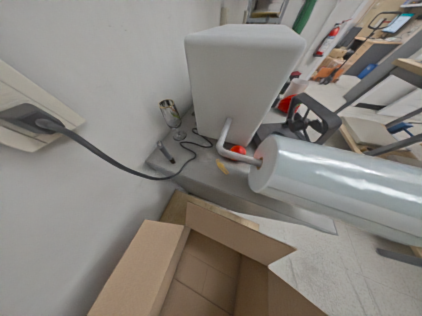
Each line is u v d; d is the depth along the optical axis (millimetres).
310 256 801
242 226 232
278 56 139
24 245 150
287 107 433
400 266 766
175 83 360
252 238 240
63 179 168
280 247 221
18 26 106
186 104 474
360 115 1893
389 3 2518
